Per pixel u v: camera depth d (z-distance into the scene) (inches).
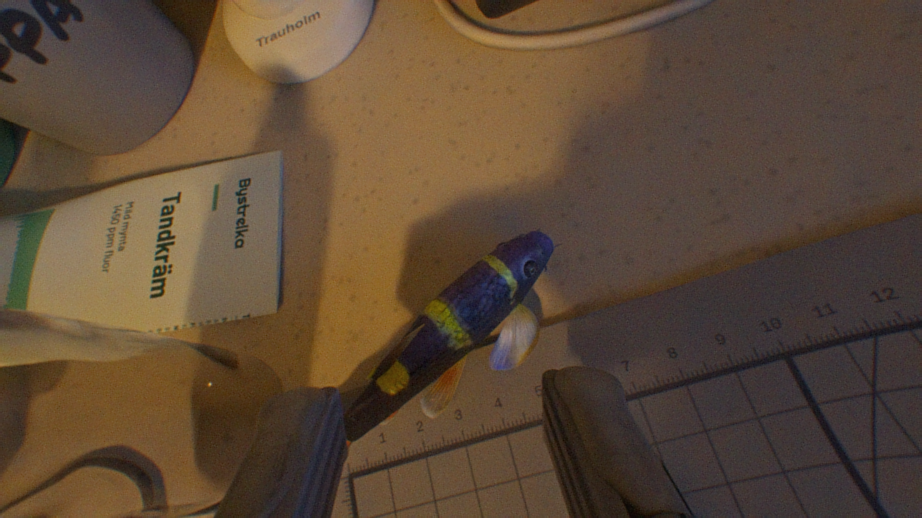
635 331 4.81
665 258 5.03
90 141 7.57
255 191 6.80
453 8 6.71
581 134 5.73
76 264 6.86
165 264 6.66
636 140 5.51
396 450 5.16
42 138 8.72
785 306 4.50
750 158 5.09
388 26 7.15
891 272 4.36
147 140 7.95
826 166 4.85
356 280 6.04
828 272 4.49
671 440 4.45
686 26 5.75
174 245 6.74
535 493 4.65
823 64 5.16
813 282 4.50
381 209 6.25
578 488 3.05
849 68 5.08
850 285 4.41
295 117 7.16
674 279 4.95
